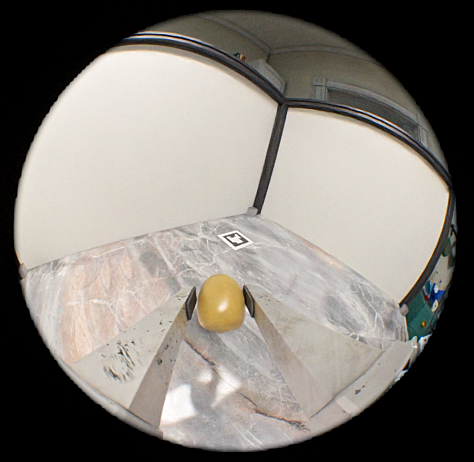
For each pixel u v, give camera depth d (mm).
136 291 216
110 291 186
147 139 252
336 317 238
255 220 661
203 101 281
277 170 618
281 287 318
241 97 341
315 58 354
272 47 466
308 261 441
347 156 369
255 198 707
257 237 519
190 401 72
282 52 500
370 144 274
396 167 216
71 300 108
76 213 184
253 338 194
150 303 206
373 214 347
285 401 79
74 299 116
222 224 553
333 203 468
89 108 79
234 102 341
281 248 484
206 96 274
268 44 421
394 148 191
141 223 357
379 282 339
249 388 108
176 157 338
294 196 591
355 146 328
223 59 179
